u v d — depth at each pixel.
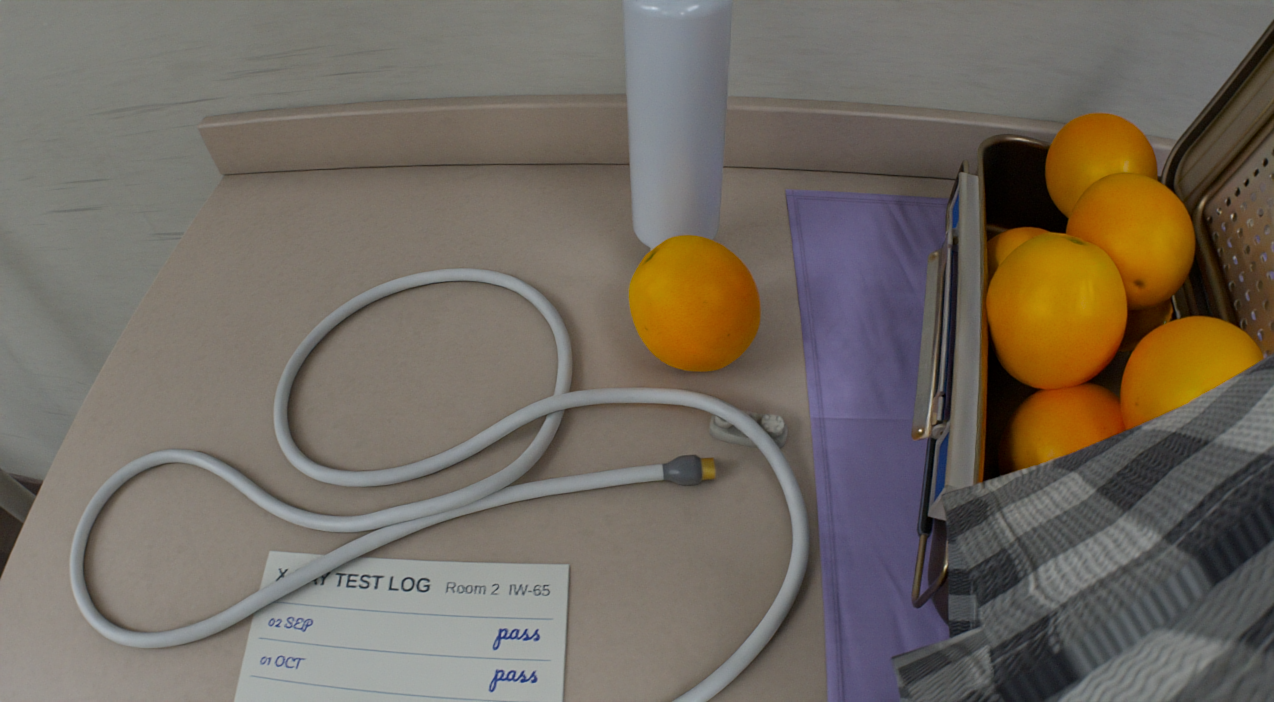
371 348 0.379
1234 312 0.252
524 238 0.430
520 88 0.447
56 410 0.900
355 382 0.364
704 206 0.356
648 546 0.301
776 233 0.424
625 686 0.262
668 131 0.316
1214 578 0.055
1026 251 0.267
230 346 0.384
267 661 0.267
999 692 0.064
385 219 0.449
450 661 0.269
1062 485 0.111
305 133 0.464
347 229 0.445
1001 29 0.377
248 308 0.404
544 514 0.312
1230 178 0.277
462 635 0.276
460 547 0.303
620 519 0.310
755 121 0.435
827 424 0.335
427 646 0.273
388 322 0.391
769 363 0.361
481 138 0.462
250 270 0.426
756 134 0.443
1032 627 0.073
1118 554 0.073
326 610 0.283
